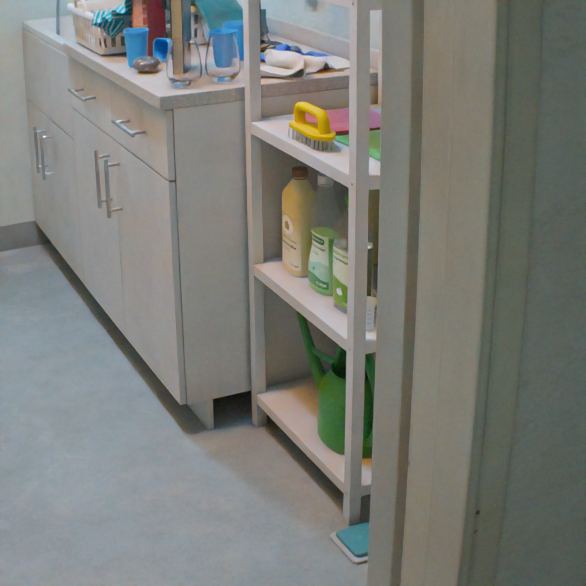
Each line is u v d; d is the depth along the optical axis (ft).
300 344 9.469
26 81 12.743
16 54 12.666
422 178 2.935
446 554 3.080
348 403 7.648
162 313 9.147
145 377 10.282
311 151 7.581
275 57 8.721
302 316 8.975
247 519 8.112
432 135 2.849
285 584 7.363
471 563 3.042
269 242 8.979
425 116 2.862
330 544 7.798
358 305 7.323
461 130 2.650
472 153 2.626
